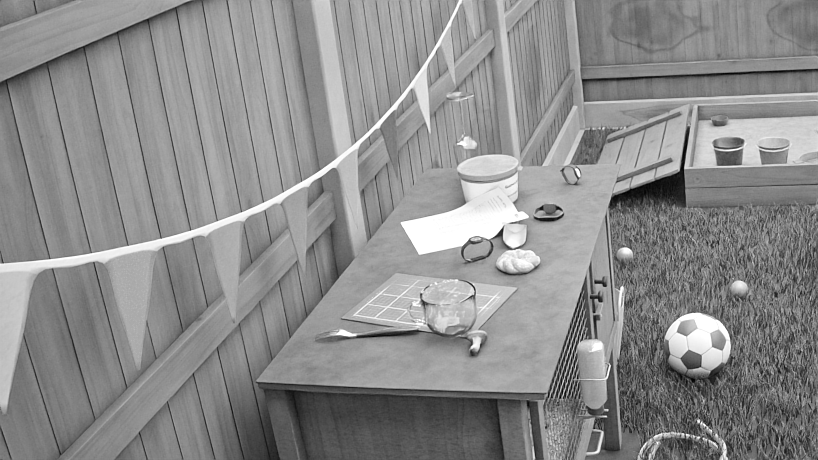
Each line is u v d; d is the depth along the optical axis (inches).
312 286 96.19
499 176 101.79
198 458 74.46
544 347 75.82
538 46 202.25
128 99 68.73
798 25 223.74
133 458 66.42
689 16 228.44
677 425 120.82
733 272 159.89
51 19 59.57
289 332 90.81
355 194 96.63
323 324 82.90
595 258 102.35
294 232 83.47
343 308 85.37
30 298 57.65
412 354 76.81
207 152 78.66
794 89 227.95
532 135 192.35
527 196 105.71
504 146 169.63
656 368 132.70
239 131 83.89
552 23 216.95
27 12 58.76
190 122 76.49
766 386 126.72
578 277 86.50
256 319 85.01
